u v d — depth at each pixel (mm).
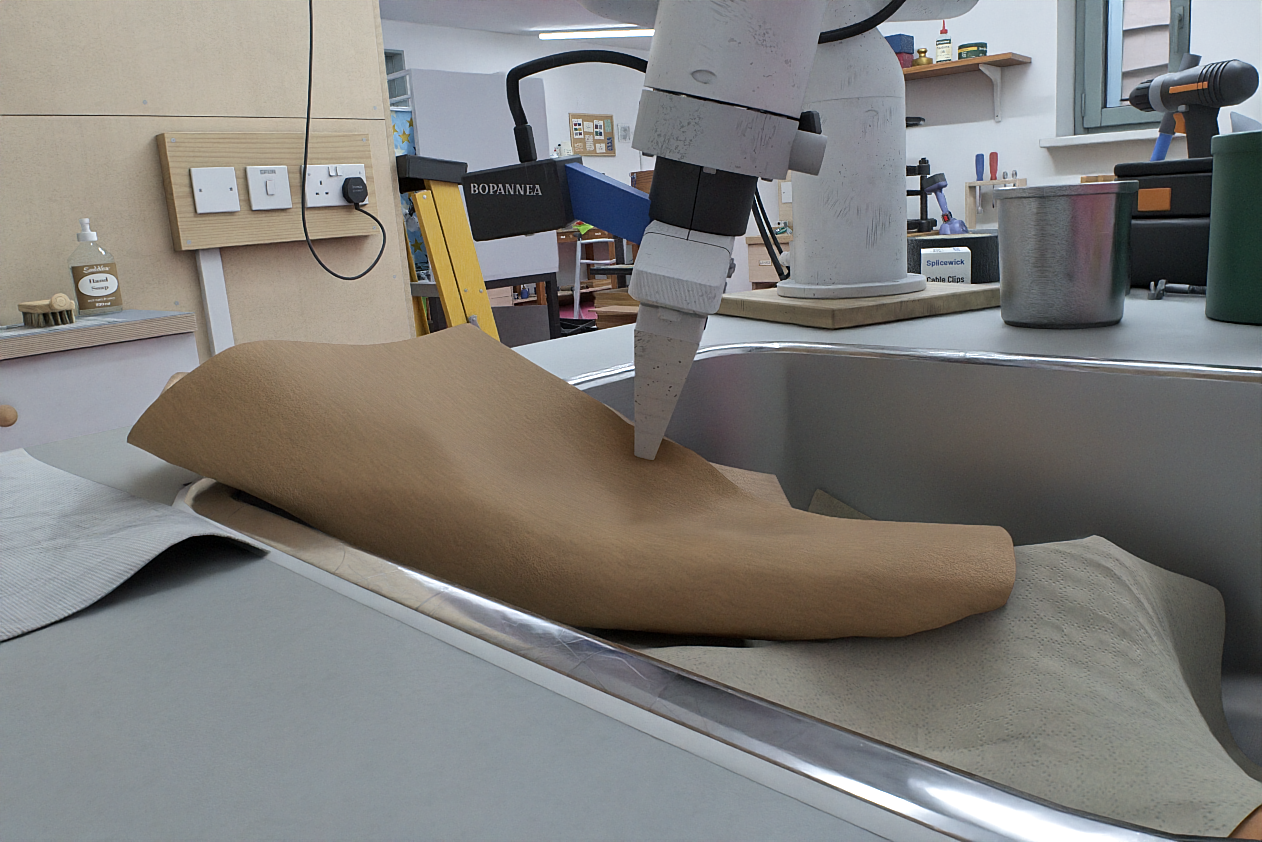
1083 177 2792
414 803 149
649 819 141
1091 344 532
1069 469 482
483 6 7044
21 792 157
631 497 444
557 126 10024
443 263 2128
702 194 409
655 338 417
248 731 174
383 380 416
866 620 348
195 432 337
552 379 501
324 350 403
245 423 339
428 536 341
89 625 228
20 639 222
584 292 10565
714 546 362
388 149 2032
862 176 704
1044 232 584
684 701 171
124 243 1642
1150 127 3056
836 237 719
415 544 341
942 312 702
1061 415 481
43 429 1308
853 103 693
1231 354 474
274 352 366
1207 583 442
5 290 1506
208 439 337
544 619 213
